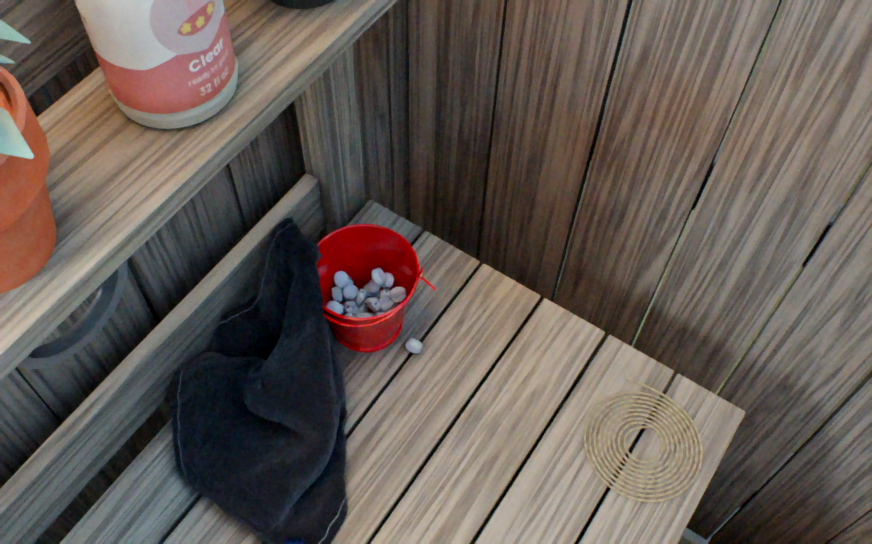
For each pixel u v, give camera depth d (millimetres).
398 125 1255
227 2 629
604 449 908
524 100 1090
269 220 959
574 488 885
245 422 877
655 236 1128
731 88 891
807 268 1006
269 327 968
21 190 436
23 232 465
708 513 1589
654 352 1318
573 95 1032
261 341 964
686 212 1061
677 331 1245
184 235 928
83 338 696
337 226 1058
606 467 897
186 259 954
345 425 924
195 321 912
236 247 940
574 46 977
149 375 888
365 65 1085
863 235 920
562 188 1168
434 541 857
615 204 1130
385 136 1237
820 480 1292
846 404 1131
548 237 1268
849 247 944
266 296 965
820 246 970
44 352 673
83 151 552
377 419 927
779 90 855
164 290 948
